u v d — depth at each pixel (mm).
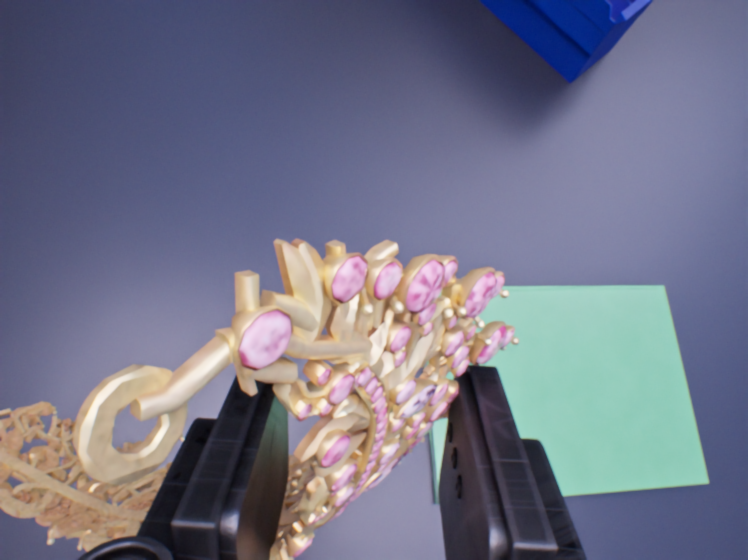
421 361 71
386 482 404
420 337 70
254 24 521
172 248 438
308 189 472
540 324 452
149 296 423
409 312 60
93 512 140
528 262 481
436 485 404
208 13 518
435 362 78
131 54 490
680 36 603
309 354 52
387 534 392
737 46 612
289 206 465
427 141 507
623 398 442
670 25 606
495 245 482
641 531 419
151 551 60
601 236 501
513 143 520
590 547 410
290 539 82
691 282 500
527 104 538
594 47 499
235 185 464
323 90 508
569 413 431
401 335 62
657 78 576
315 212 466
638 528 420
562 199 508
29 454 154
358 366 59
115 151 458
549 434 423
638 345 459
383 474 89
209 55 502
